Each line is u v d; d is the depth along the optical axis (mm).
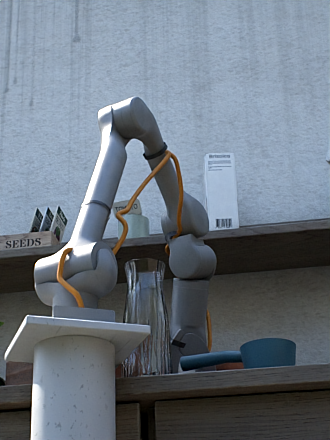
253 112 2191
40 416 1208
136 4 2385
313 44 2242
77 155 2224
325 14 2273
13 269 1956
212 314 1997
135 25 2357
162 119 2226
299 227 1817
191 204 1637
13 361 1339
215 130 2188
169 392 1313
